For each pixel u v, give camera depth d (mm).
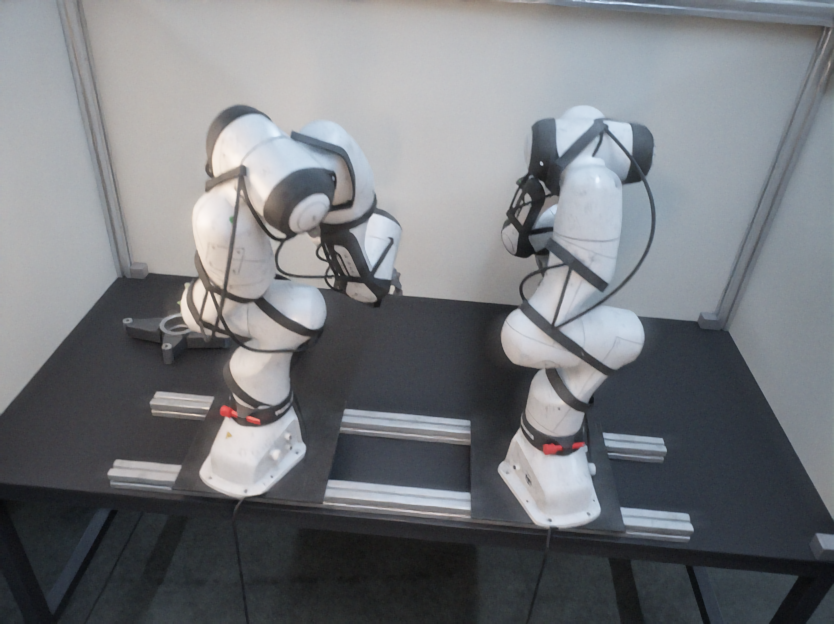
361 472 1396
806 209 1569
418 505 1288
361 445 1460
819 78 1529
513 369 1713
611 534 1297
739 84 1578
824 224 1491
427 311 1910
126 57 1640
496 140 1693
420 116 1672
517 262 1885
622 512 1299
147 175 1813
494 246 1862
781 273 1656
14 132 1432
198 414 1485
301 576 2047
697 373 1746
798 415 1526
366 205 1103
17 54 1419
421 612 1973
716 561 1317
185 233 1906
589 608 2017
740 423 1595
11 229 1451
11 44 1397
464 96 1637
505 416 1497
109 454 1394
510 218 1458
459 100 1643
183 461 1391
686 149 1673
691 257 1839
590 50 1558
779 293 1657
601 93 1611
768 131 1634
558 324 1121
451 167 1741
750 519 1355
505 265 1893
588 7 1471
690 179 1715
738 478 1447
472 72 1604
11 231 1451
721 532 1324
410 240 1869
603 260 1088
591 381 1188
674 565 2162
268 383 1242
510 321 1162
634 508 1361
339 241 1123
